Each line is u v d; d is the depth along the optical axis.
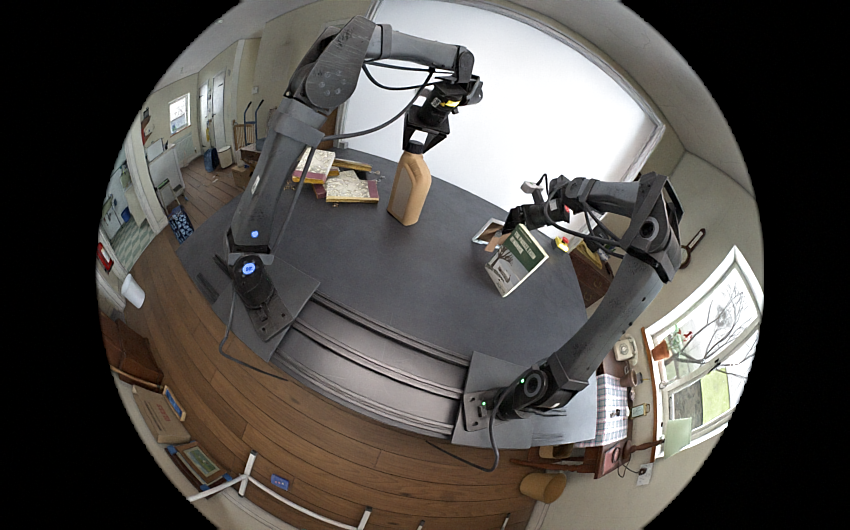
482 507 0.573
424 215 0.632
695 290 0.371
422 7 0.221
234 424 0.472
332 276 0.391
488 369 0.345
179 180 0.884
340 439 0.736
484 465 0.818
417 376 0.306
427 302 0.431
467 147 0.727
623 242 0.155
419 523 0.444
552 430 0.301
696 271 0.377
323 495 0.439
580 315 0.598
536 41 0.260
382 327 0.345
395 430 0.875
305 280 0.335
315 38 0.555
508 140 0.648
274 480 0.358
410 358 0.341
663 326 0.651
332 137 0.184
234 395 0.590
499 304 0.496
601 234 1.058
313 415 0.769
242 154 1.146
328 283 0.377
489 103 0.553
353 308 0.365
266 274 0.297
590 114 0.411
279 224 0.419
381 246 0.488
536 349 0.441
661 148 0.501
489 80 0.474
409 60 0.156
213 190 1.356
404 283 0.442
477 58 0.408
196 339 0.607
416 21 0.292
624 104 0.280
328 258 0.414
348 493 0.508
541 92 0.440
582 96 0.370
